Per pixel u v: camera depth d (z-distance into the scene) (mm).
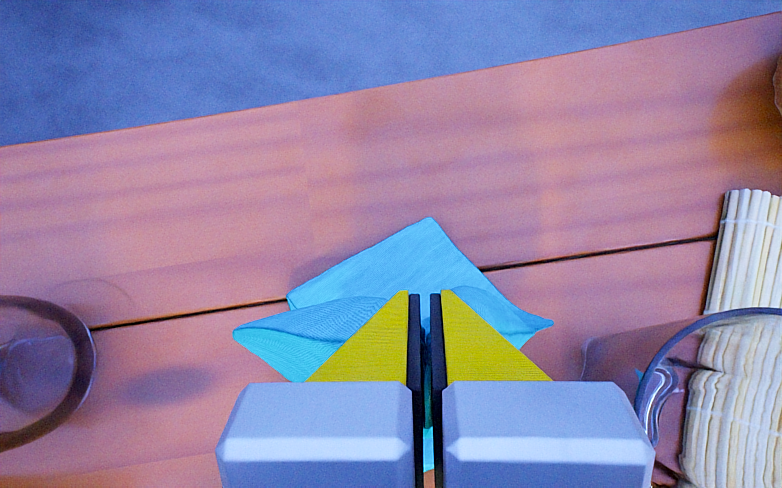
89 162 356
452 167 336
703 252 316
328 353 129
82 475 325
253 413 63
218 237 341
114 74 1225
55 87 1231
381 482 60
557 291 319
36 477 327
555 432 59
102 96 1219
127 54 1230
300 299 317
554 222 325
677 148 326
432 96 344
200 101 1198
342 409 63
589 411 61
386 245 321
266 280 334
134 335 336
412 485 62
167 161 352
